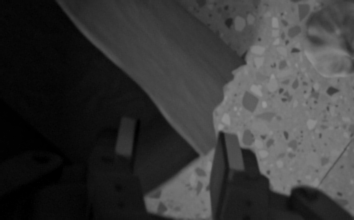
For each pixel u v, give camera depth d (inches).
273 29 23.38
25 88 23.24
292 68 23.56
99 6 11.87
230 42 23.38
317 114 23.79
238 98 23.62
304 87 23.66
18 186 7.79
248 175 9.19
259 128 23.78
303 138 23.88
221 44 22.69
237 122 23.72
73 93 23.23
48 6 22.90
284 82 23.61
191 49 16.80
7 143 21.61
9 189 7.69
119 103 23.32
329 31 21.87
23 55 23.09
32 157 8.49
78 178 8.70
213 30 23.30
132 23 12.98
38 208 8.46
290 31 23.41
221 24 23.29
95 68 23.13
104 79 23.19
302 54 23.52
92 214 8.01
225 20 23.28
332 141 23.93
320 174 24.06
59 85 23.25
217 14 23.24
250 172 9.29
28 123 23.40
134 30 12.66
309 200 9.03
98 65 23.11
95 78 23.18
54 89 23.27
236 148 10.23
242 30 23.34
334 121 23.85
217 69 17.53
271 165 23.95
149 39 13.16
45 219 8.54
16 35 23.00
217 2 23.20
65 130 23.31
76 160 23.59
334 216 8.75
